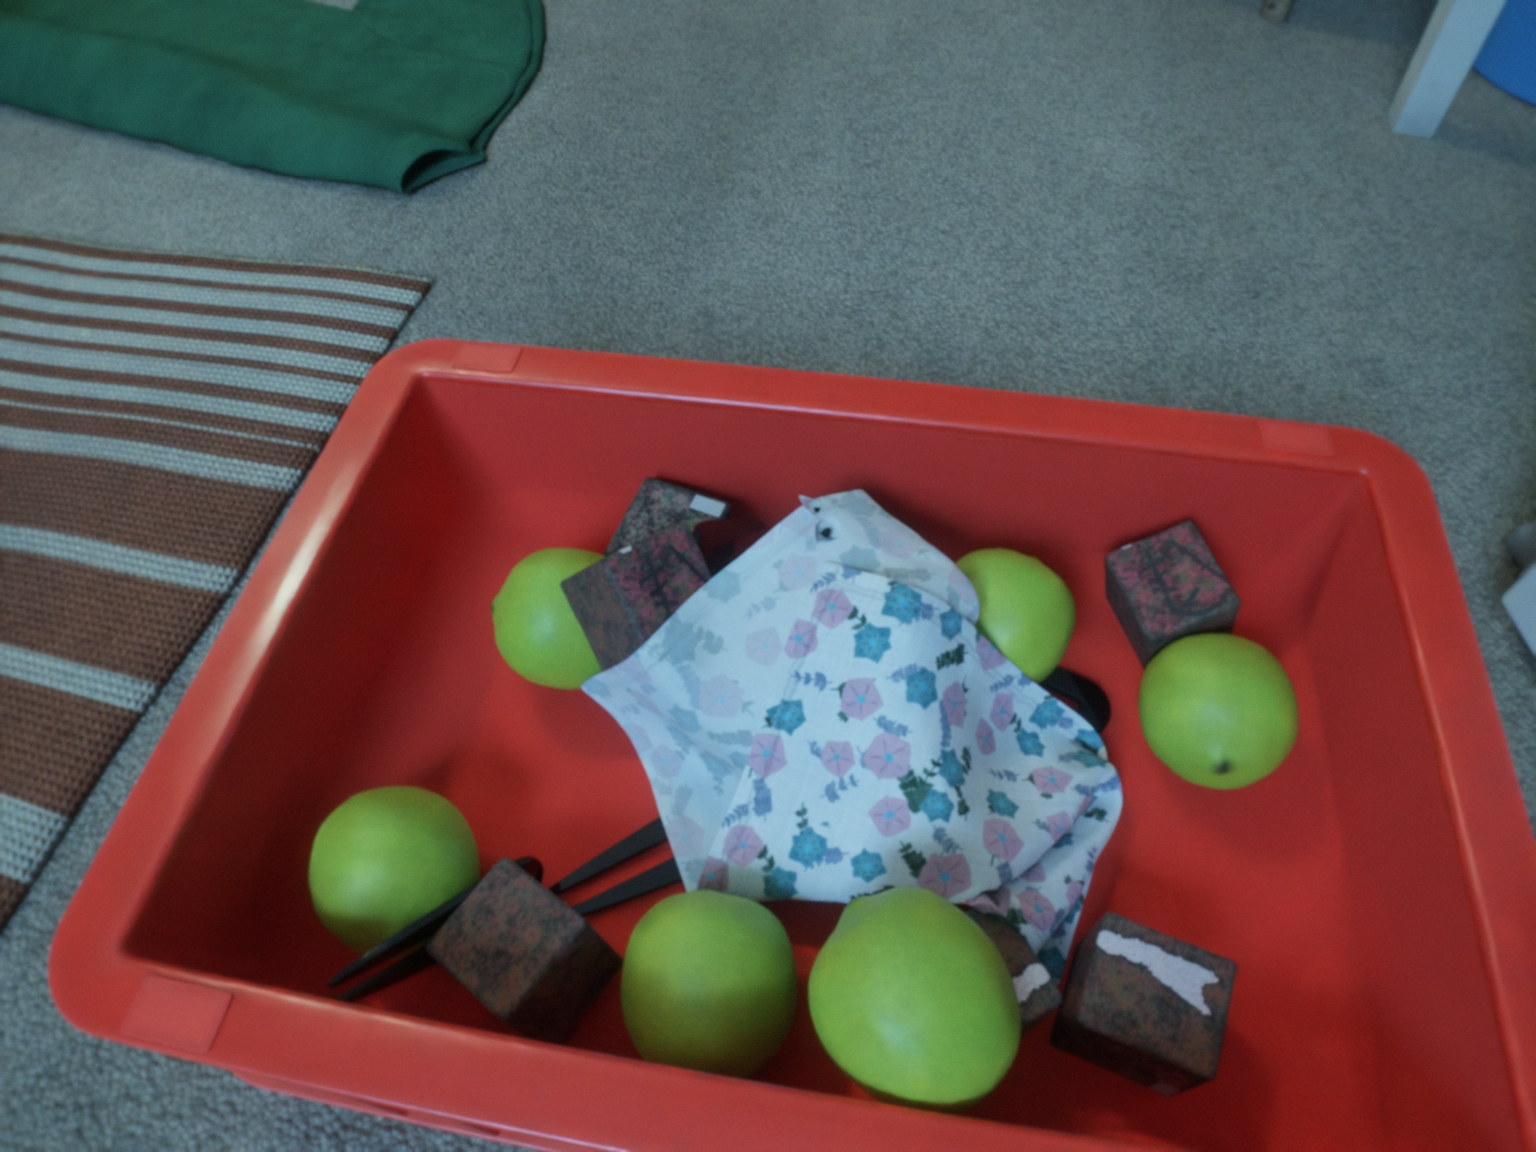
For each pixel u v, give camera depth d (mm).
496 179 752
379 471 441
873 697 378
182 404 600
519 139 787
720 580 405
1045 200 716
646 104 814
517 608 429
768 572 407
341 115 748
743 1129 273
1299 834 417
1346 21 891
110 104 802
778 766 395
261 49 873
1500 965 292
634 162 760
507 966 343
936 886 364
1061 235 689
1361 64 840
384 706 462
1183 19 893
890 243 688
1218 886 408
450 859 371
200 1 953
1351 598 418
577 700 471
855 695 381
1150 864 415
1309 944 390
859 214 710
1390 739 372
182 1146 361
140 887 319
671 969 334
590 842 428
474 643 491
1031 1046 373
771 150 765
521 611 428
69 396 609
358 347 627
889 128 781
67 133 829
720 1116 275
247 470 565
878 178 737
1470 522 526
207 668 370
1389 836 363
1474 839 316
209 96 772
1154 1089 358
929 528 499
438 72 839
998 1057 285
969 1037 279
